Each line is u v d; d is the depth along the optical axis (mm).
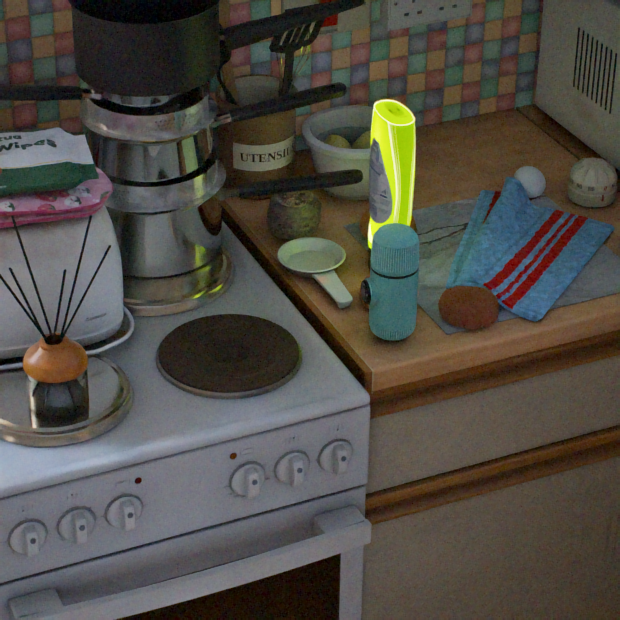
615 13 2678
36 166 2263
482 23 2872
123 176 2425
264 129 2642
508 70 2938
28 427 2195
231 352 2353
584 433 2569
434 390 2414
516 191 2665
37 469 2150
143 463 2181
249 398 2279
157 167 2412
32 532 2135
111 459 2159
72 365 2184
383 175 2435
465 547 2582
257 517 2302
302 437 2264
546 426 2530
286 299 2468
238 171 2685
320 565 2391
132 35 2306
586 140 2829
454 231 2626
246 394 2277
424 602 2602
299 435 2260
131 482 2186
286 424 2237
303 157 2824
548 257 2549
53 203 2243
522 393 2480
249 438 2229
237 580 2262
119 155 2411
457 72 2898
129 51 2319
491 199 2700
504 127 2917
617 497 2664
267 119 2635
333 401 2264
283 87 2621
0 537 2144
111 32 2312
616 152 2756
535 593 2692
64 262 2270
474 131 2905
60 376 2178
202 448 2208
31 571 2189
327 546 2304
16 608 2183
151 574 2275
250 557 2266
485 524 2576
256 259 2603
